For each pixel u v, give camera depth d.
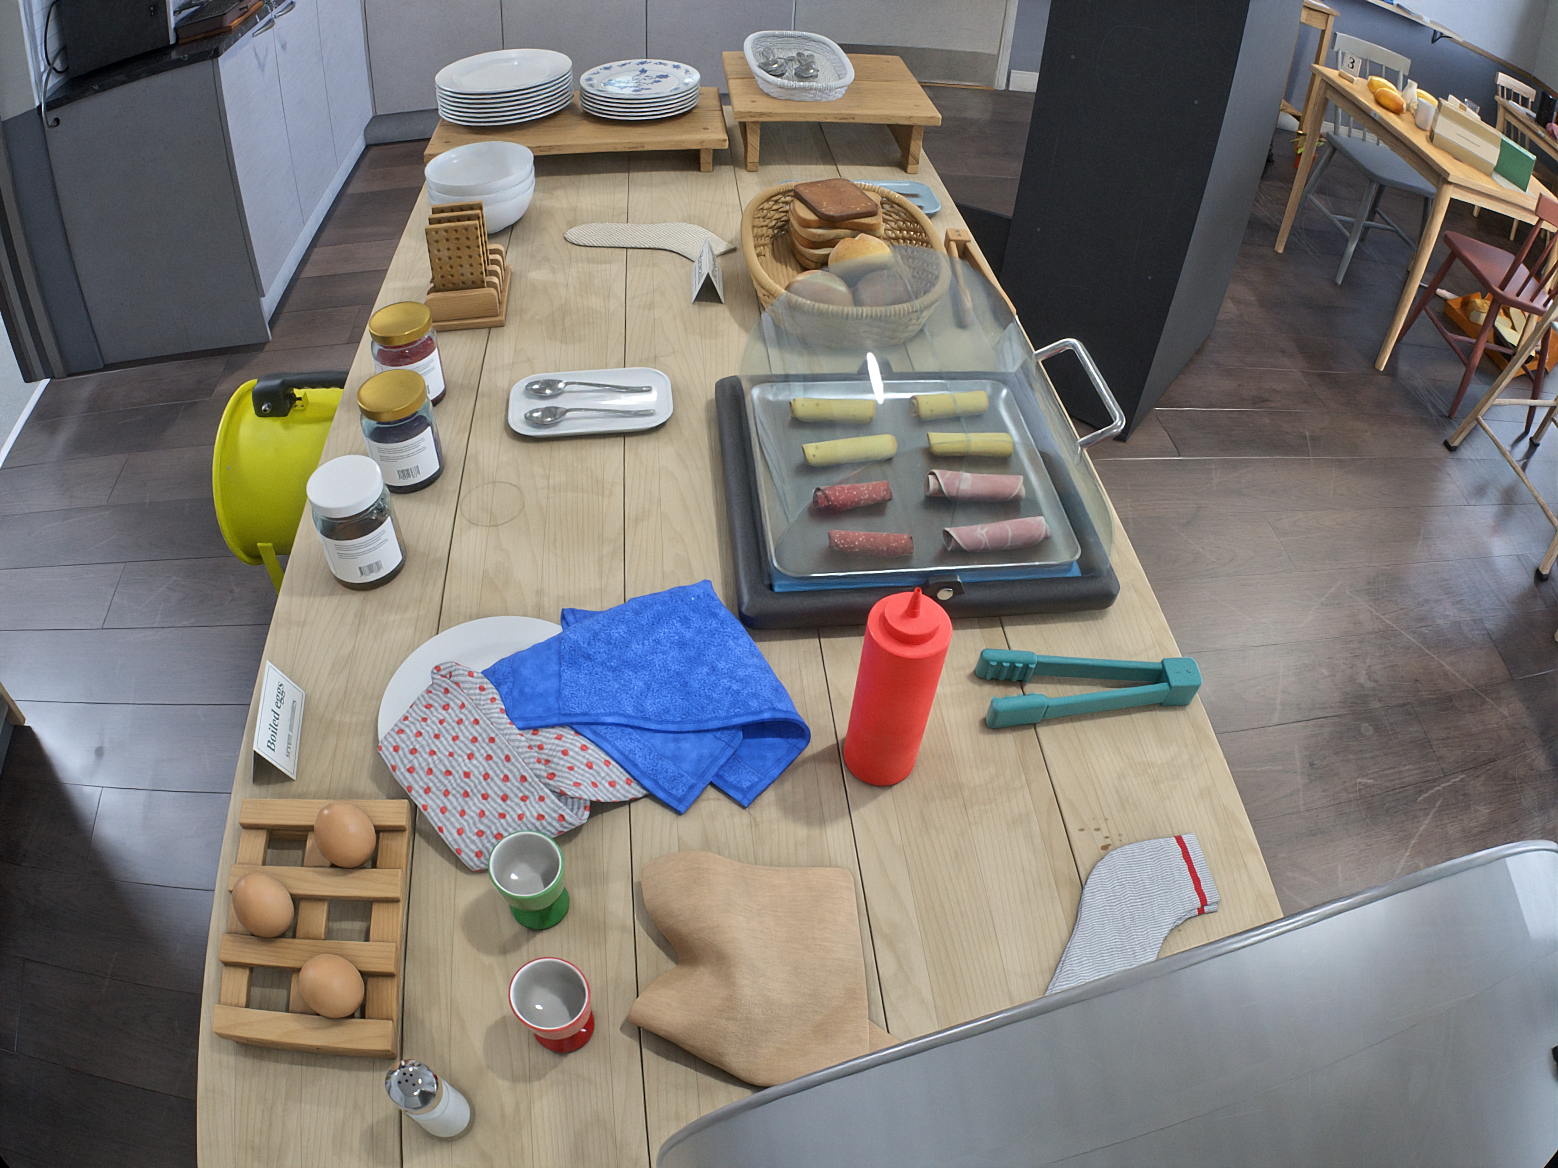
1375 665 1.853
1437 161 2.161
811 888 0.660
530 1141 0.535
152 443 2.135
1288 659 1.857
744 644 0.800
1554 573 2.095
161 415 2.212
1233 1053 0.201
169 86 1.848
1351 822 1.588
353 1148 0.512
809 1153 0.242
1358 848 1.549
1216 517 2.142
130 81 1.787
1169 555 2.047
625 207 1.359
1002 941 0.653
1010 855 0.701
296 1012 0.554
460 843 0.664
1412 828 1.573
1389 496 2.248
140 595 1.802
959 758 0.759
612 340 1.122
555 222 1.322
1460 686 1.817
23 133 1.768
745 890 0.643
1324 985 0.205
